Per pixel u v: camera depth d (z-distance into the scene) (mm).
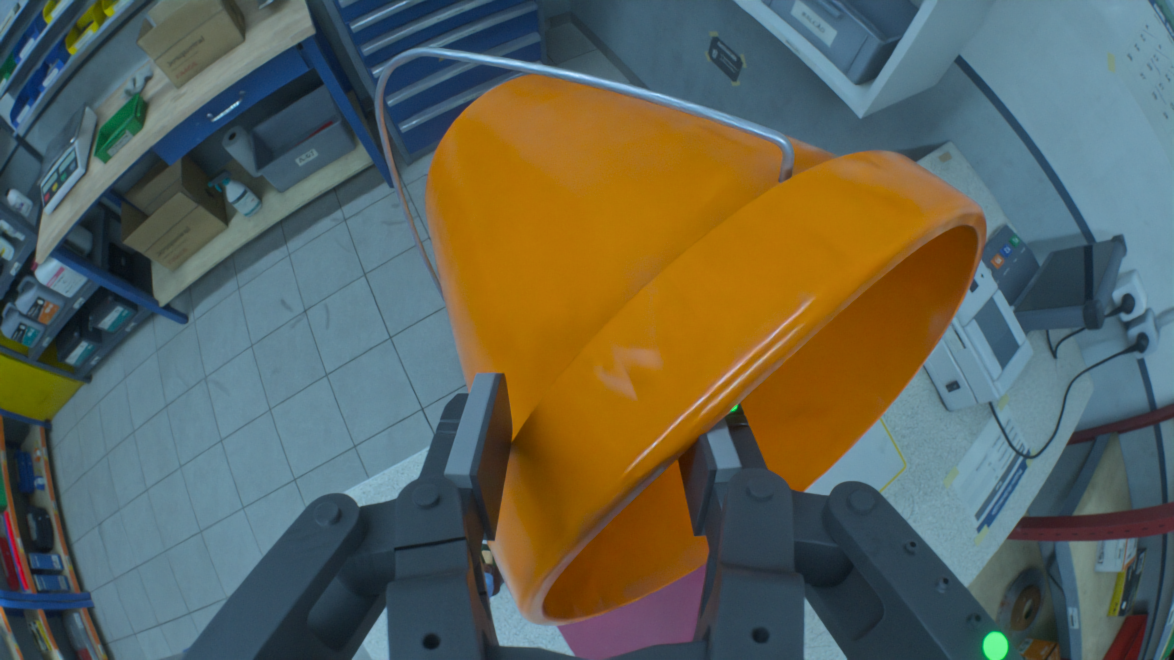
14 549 769
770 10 755
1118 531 331
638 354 99
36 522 1068
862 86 692
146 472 1456
